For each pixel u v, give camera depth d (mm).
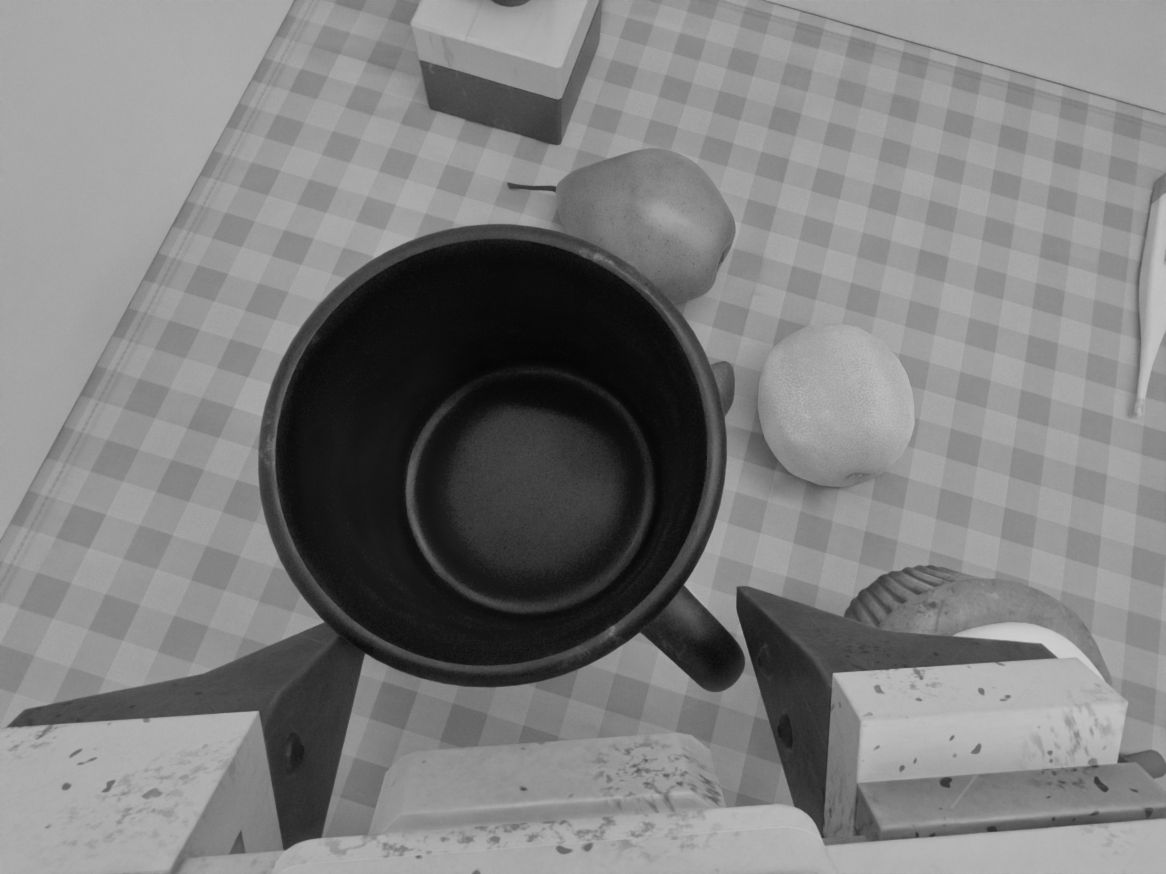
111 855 87
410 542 222
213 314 349
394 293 164
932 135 402
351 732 302
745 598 170
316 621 313
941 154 399
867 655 125
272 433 151
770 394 310
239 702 118
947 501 344
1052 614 215
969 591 218
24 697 299
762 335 363
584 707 310
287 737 121
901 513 341
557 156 385
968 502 345
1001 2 385
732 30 415
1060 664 117
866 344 304
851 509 340
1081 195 397
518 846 74
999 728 108
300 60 393
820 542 335
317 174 374
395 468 222
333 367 164
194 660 306
